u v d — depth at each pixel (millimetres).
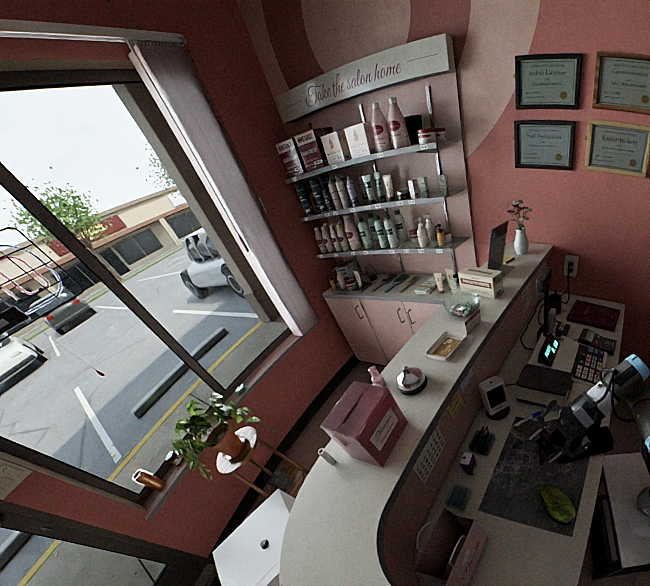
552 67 698
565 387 1010
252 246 1043
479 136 989
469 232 1420
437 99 844
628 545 916
